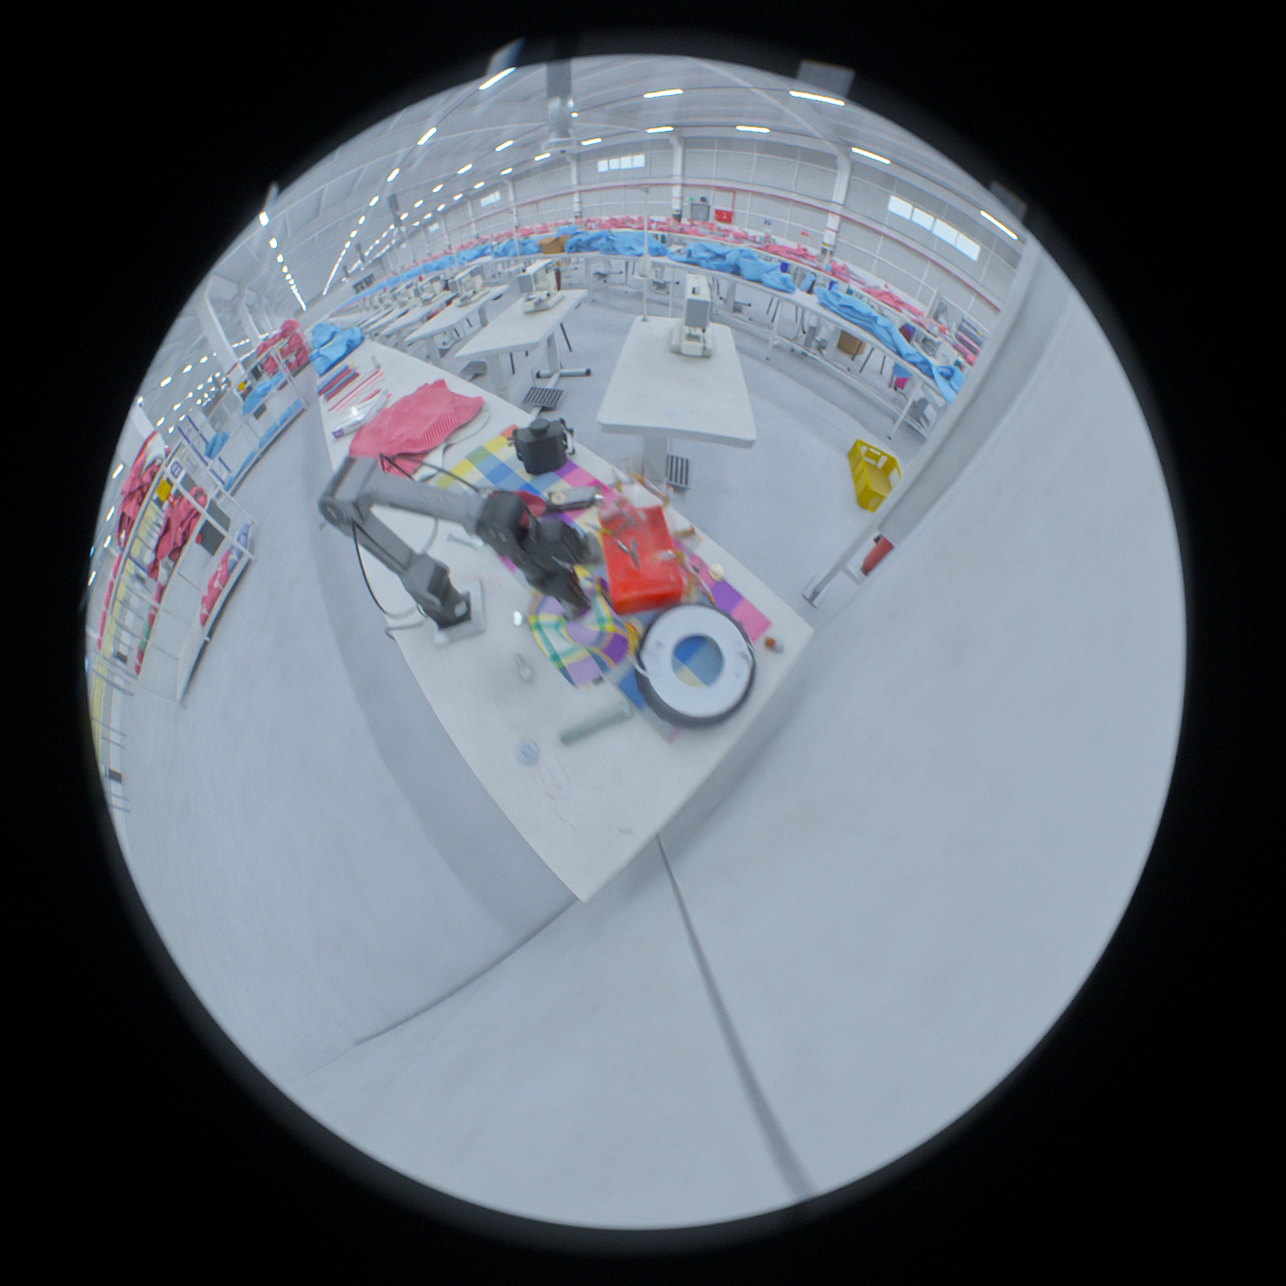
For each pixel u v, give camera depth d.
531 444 0.762
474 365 2.465
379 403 1.110
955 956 0.064
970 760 0.159
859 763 0.331
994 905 0.064
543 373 2.333
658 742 0.626
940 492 0.755
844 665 0.649
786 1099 0.055
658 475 1.237
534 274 1.189
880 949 0.116
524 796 0.587
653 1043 0.174
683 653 0.687
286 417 2.870
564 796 0.589
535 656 0.685
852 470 1.964
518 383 1.810
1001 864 0.078
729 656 0.637
